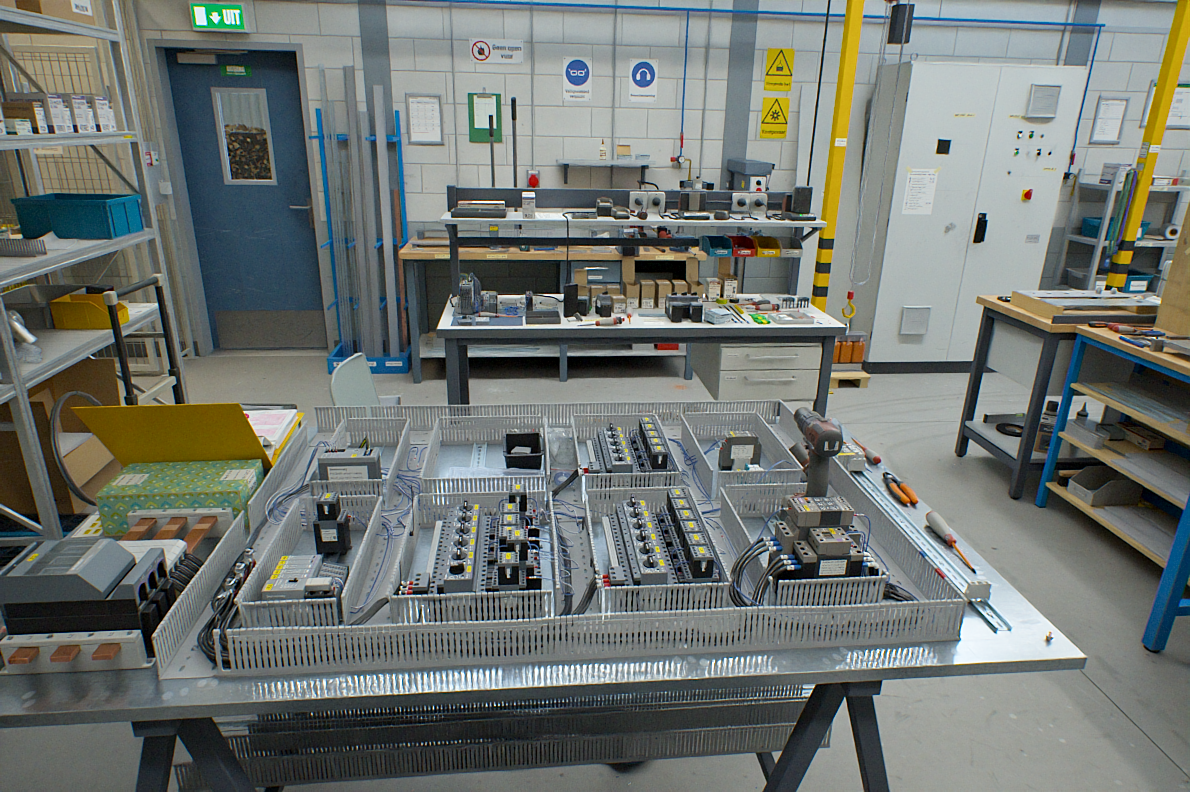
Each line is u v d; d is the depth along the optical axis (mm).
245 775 1310
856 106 5449
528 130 5309
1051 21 5406
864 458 1932
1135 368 3470
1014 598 1438
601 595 1318
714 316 3234
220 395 4869
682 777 2110
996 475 3993
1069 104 5005
